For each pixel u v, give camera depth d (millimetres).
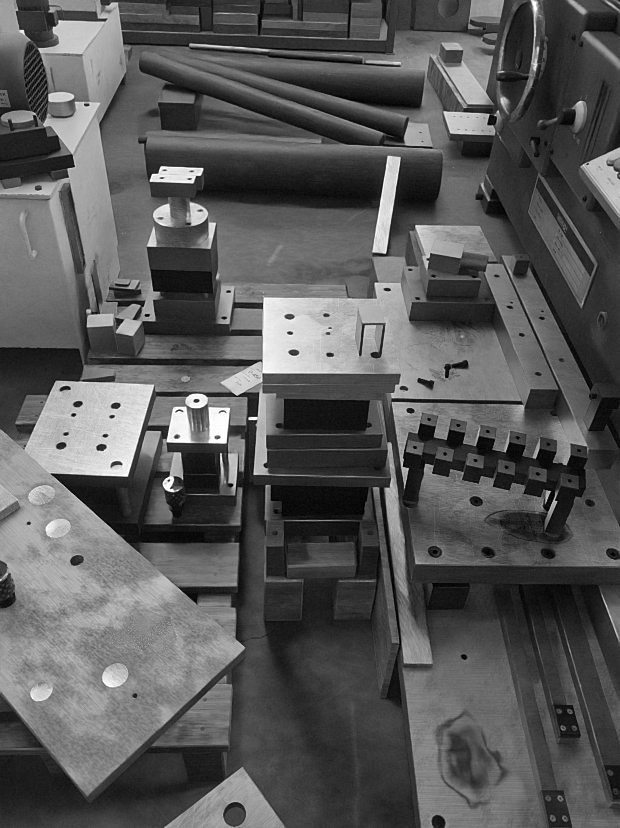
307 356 1062
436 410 1349
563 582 1123
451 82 3334
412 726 1015
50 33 2731
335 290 1922
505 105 1930
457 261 1525
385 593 1157
